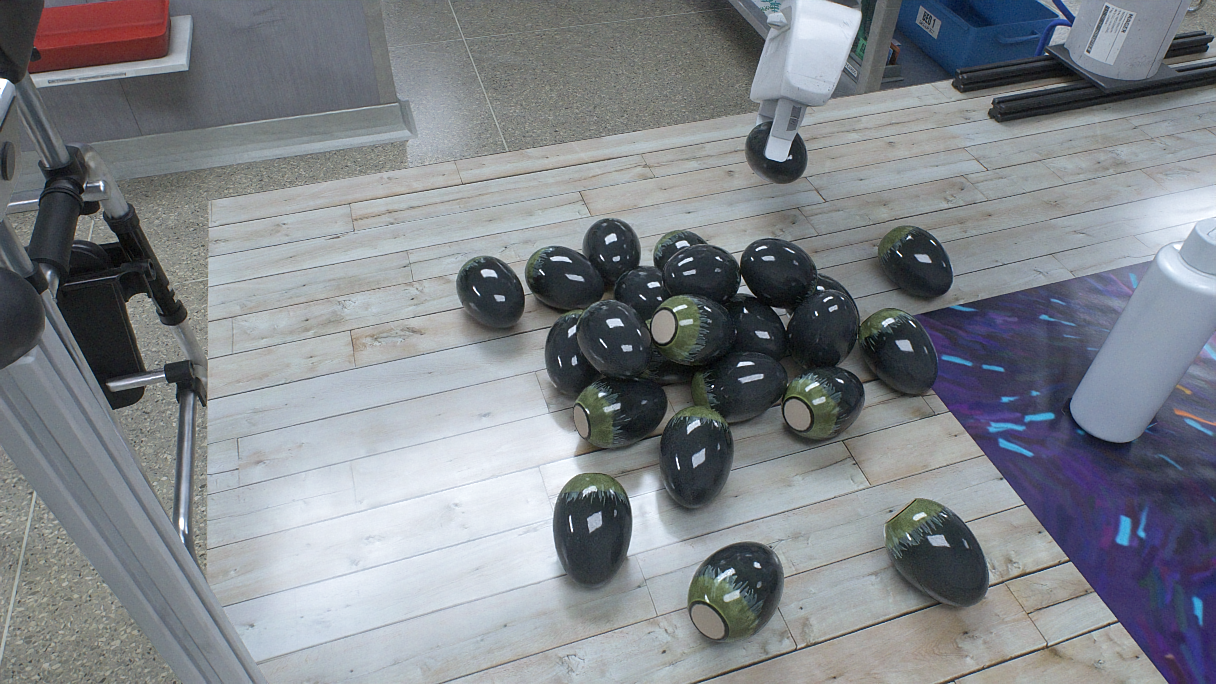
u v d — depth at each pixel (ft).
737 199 2.651
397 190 2.655
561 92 9.120
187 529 3.396
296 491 1.851
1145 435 1.998
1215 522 1.830
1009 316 2.285
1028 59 3.212
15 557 5.061
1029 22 7.377
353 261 2.407
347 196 2.628
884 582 1.718
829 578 1.722
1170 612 1.679
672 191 2.676
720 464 1.770
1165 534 1.807
